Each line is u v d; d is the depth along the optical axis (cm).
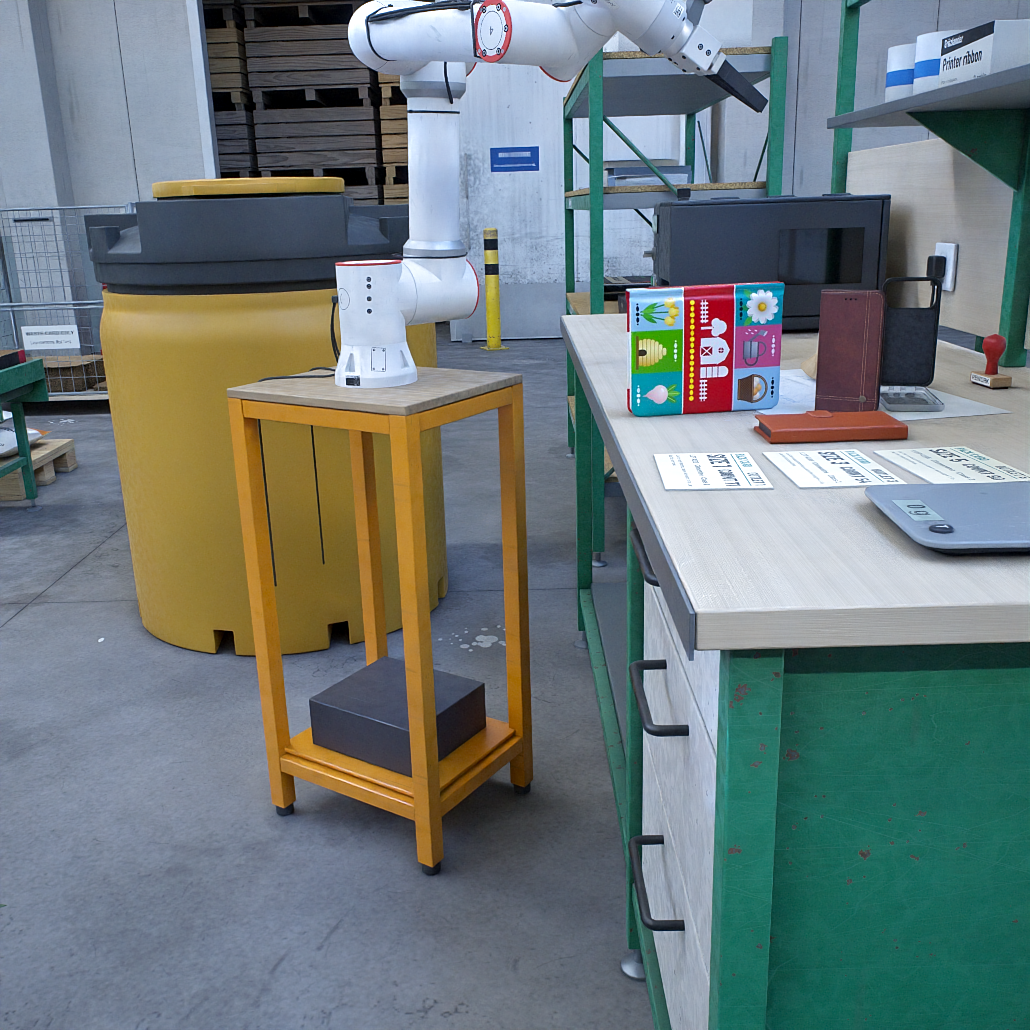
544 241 905.1
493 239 850.2
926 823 83.5
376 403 166.2
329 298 265.4
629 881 157.7
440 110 177.0
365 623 225.6
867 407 132.2
